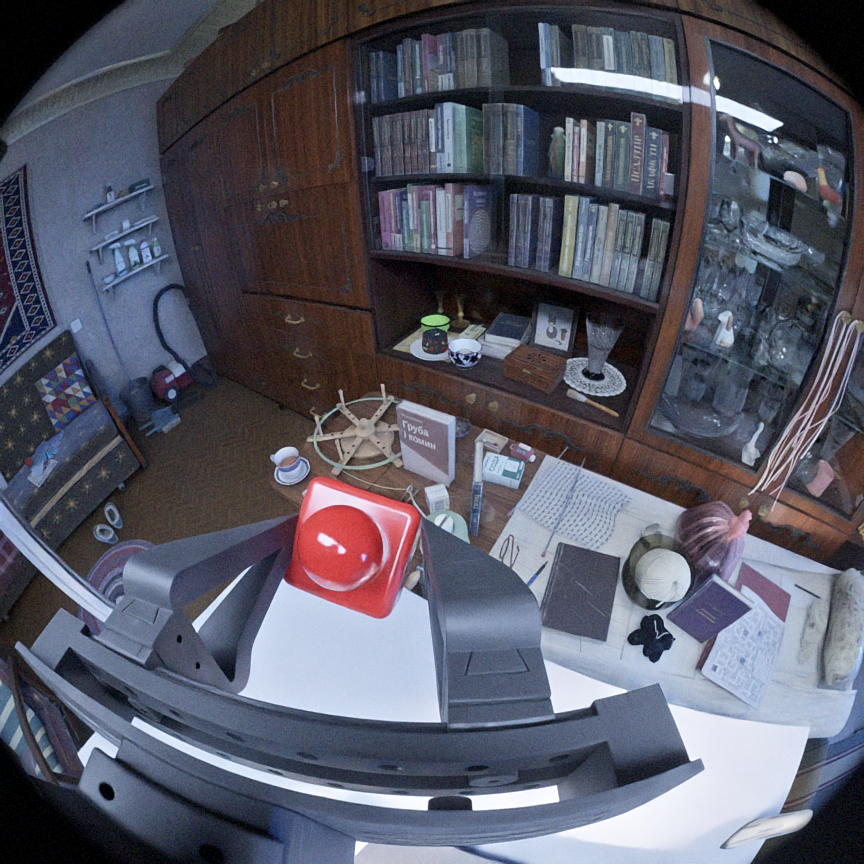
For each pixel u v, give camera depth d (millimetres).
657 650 555
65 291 1346
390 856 155
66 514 1224
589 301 1155
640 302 727
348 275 1151
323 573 110
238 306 1679
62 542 1257
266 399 2210
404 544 134
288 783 227
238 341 1901
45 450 1220
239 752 51
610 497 920
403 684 332
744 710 409
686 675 531
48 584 1023
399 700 317
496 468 986
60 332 1420
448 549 101
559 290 1195
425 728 50
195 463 1779
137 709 51
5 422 1019
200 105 918
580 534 837
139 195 1526
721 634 555
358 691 324
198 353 2611
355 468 991
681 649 582
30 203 727
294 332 1523
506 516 910
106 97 739
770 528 762
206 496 1599
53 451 1250
